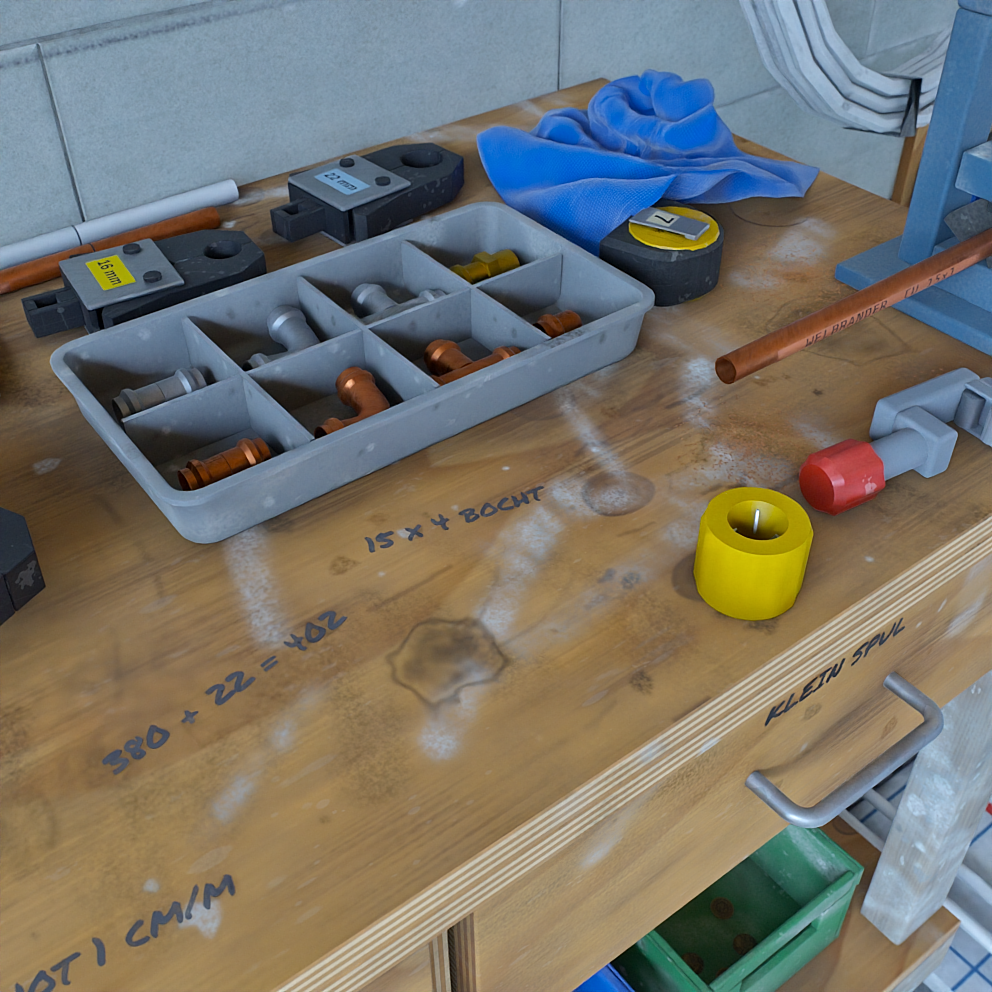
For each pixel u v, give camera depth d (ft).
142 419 1.915
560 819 1.485
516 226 2.433
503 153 2.818
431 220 2.417
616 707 1.575
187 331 2.144
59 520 1.890
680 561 1.797
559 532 1.853
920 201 2.346
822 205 2.741
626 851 1.771
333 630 1.692
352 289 2.362
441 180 2.688
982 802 3.223
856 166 4.462
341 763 1.508
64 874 1.387
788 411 2.101
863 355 2.241
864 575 1.769
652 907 1.965
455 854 1.402
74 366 2.067
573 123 2.897
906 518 1.870
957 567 1.902
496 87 3.209
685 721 1.563
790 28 3.212
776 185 2.632
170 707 1.584
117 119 2.606
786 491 1.926
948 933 3.561
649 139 2.796
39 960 1.304
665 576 1.772
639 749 1.524
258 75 2.759
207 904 1.349
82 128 2.569
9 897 1.365
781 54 3.340
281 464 1.790
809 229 2.648
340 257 2.312
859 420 2.077
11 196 2.551
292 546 1.834
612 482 1.949
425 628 1.693
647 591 1.747
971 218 2.275
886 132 3.695
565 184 2.595
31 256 2.536
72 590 1.763
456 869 1.388
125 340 2.110
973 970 4.176
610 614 1.711
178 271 2.351
